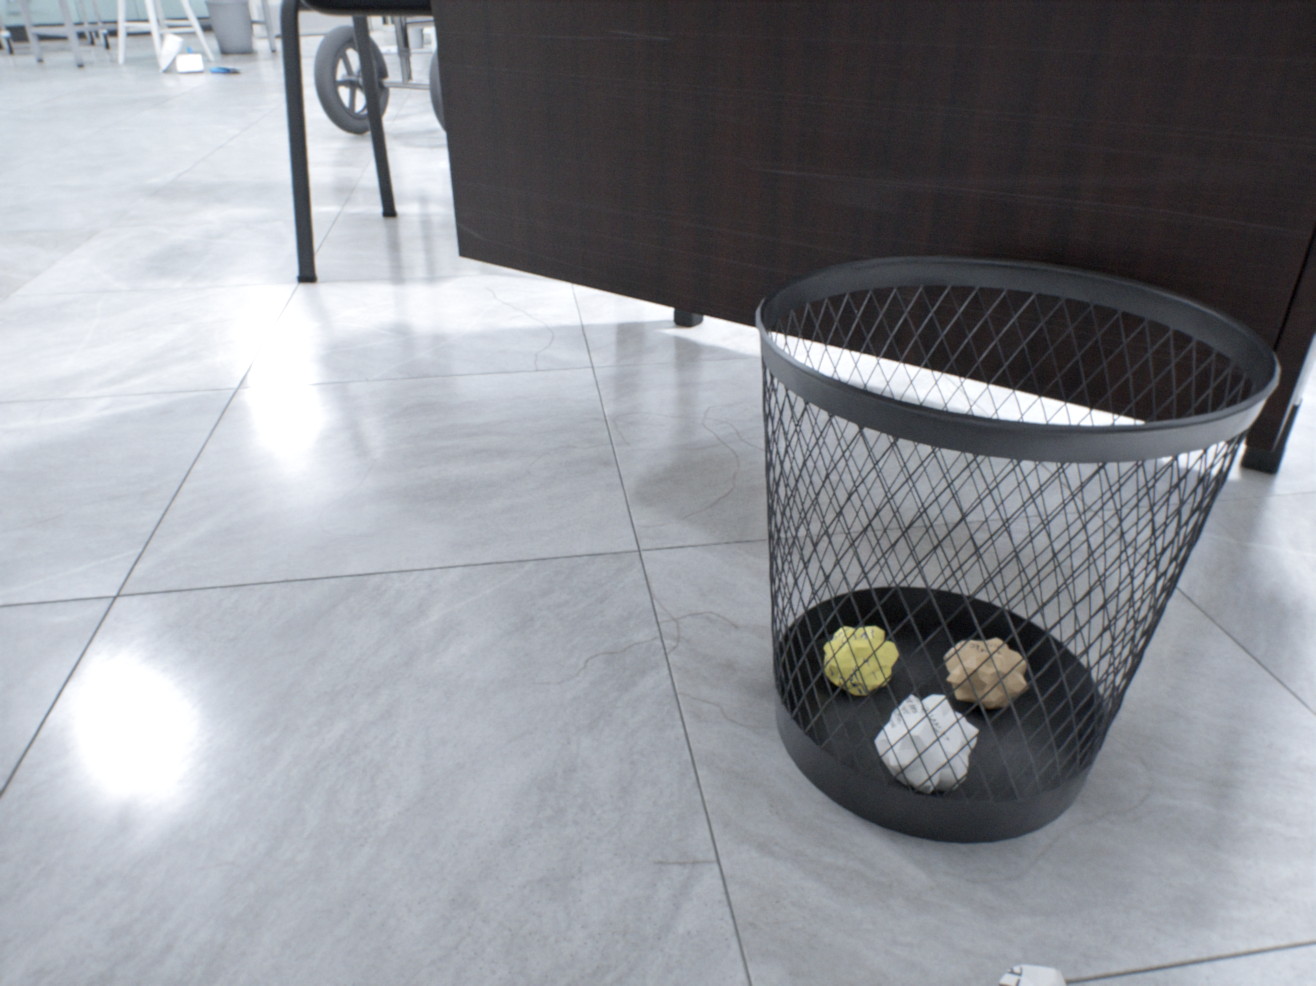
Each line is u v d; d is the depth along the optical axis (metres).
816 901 0.547
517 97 0.883
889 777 0.622
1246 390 0.611
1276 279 0.577
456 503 0.947
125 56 4.890
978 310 0.697
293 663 0.732
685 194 0.813
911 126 0.673
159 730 0.668
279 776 0.631
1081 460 0.421
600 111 0.832
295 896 0.550
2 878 0.561
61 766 0.638
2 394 1.183
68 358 1.290
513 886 0.556
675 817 0.601
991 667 0.663
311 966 0.512
